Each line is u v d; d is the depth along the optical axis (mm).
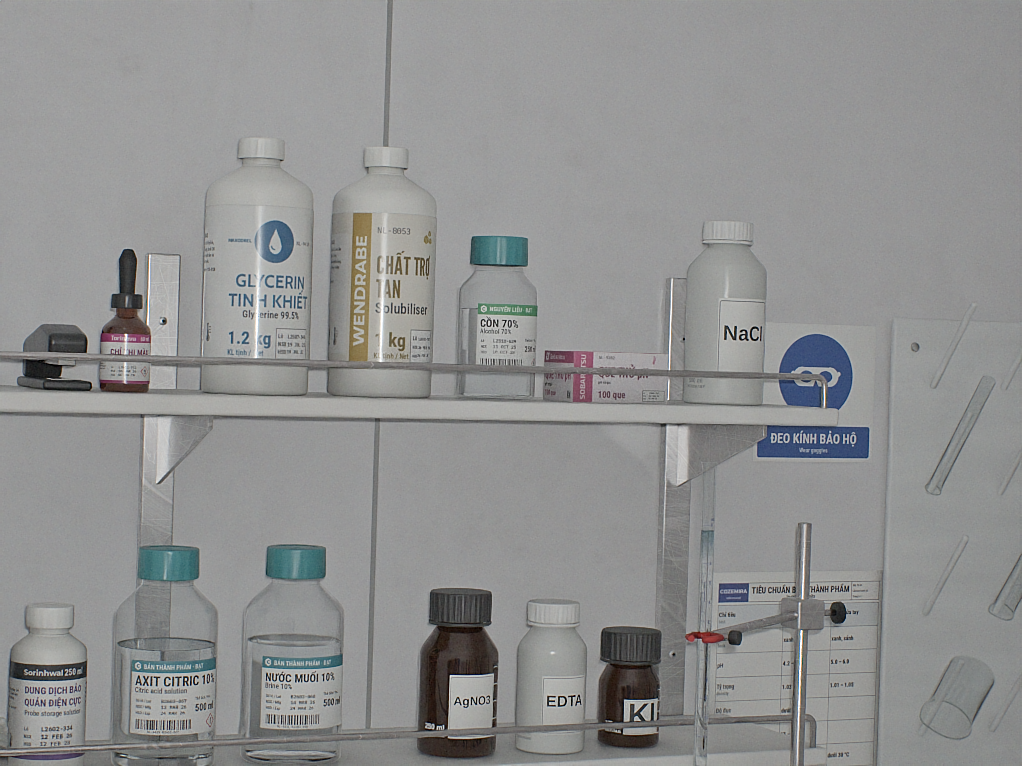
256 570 1993
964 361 2278
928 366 2261
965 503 2283
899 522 2251
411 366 1829
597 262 2122
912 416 2254
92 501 1932
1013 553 2309
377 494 2040
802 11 2205
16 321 1902
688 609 2171
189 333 1963
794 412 1971
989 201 2301
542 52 2093
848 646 2244
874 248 2246
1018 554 2311
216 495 1977
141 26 1939
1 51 1891
